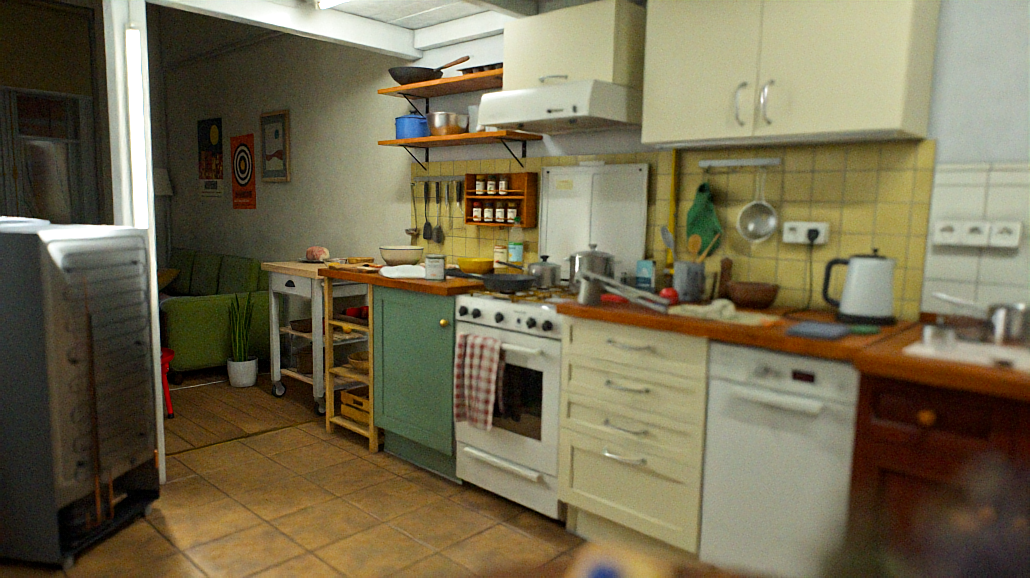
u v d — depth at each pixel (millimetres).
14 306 2163
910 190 2214
